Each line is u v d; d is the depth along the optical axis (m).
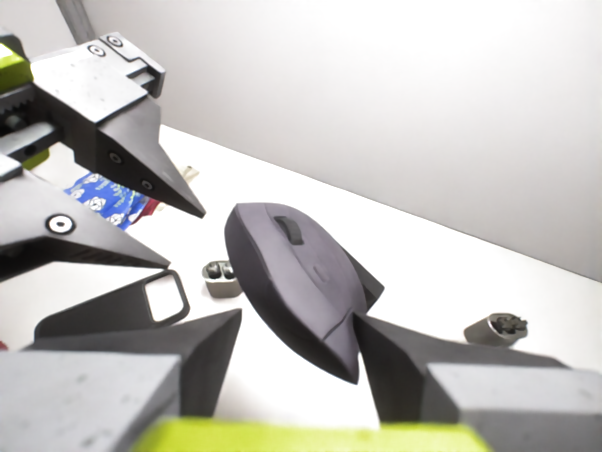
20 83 0.096
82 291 0.345
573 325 0.396
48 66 0.108
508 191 0.417
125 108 0.122
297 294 0.093
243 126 0.545
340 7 0.340
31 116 0.111
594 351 0.372
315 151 0.515
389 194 0.515
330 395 0.298
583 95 0.305
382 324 0.089
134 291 0.341
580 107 0.313
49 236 0.087
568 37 0.278
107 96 0.117
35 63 0.113
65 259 0.105
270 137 0.536
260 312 0.100
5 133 0.106
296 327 0.089
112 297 0.332
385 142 0.443
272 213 0.123
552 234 0.437
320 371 0.314
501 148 0.378
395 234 0.482
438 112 0.379
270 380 0.301
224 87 0.497
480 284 0.428
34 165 0.128
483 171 0.411
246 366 0.308
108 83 0.120
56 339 0.057
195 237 0.426
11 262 0.096
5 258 0.095
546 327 0.389
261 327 0.341
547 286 0.441
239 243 0.109
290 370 0.311
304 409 0.287
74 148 0.123
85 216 0.096
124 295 0.336
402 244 0.468
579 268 0.460
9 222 0.080
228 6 0.394
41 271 0.357
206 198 0.489
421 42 0.331
